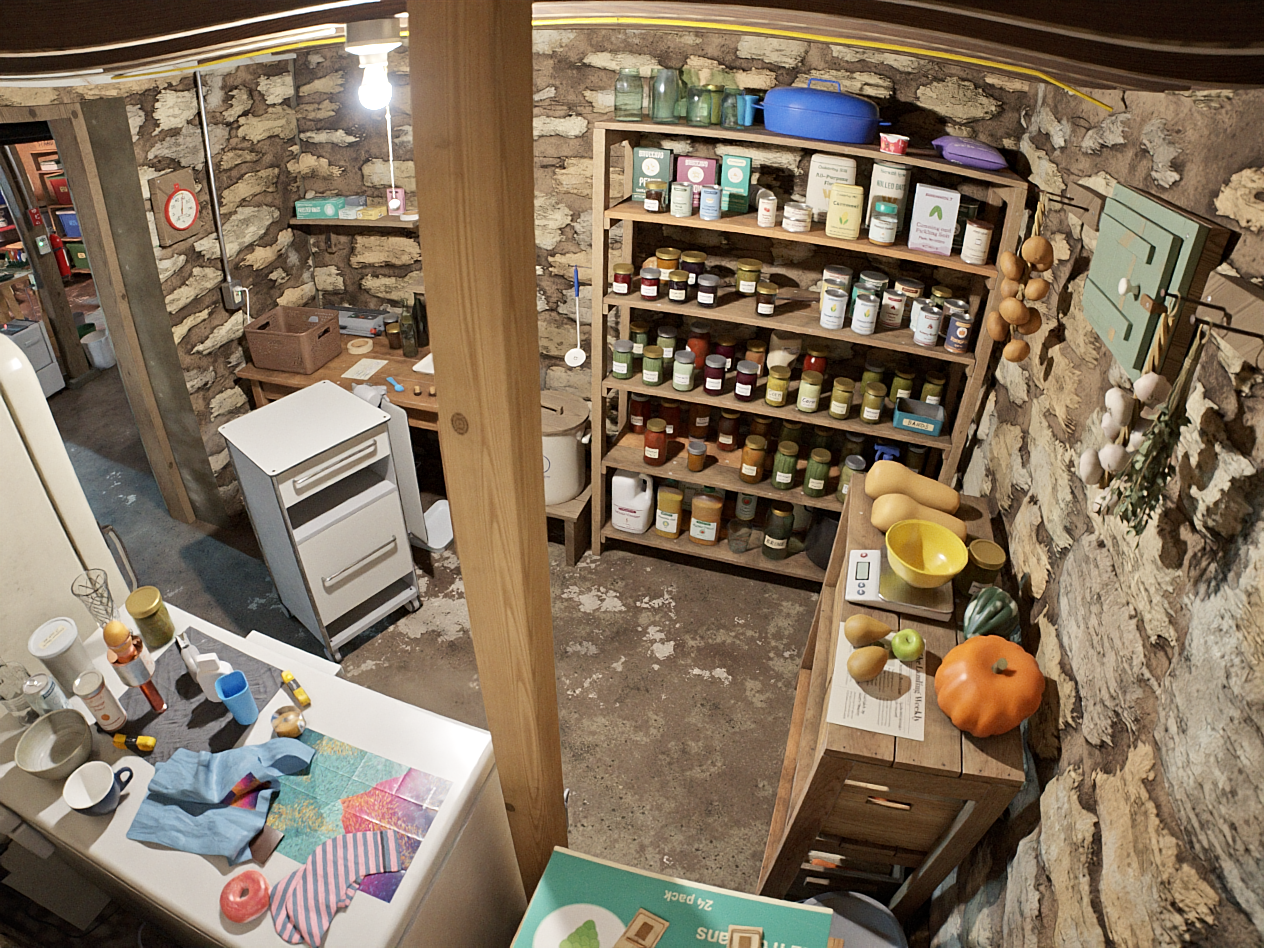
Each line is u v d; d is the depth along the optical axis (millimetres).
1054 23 513
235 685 1206
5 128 2546
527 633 929
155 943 1469
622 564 2943
